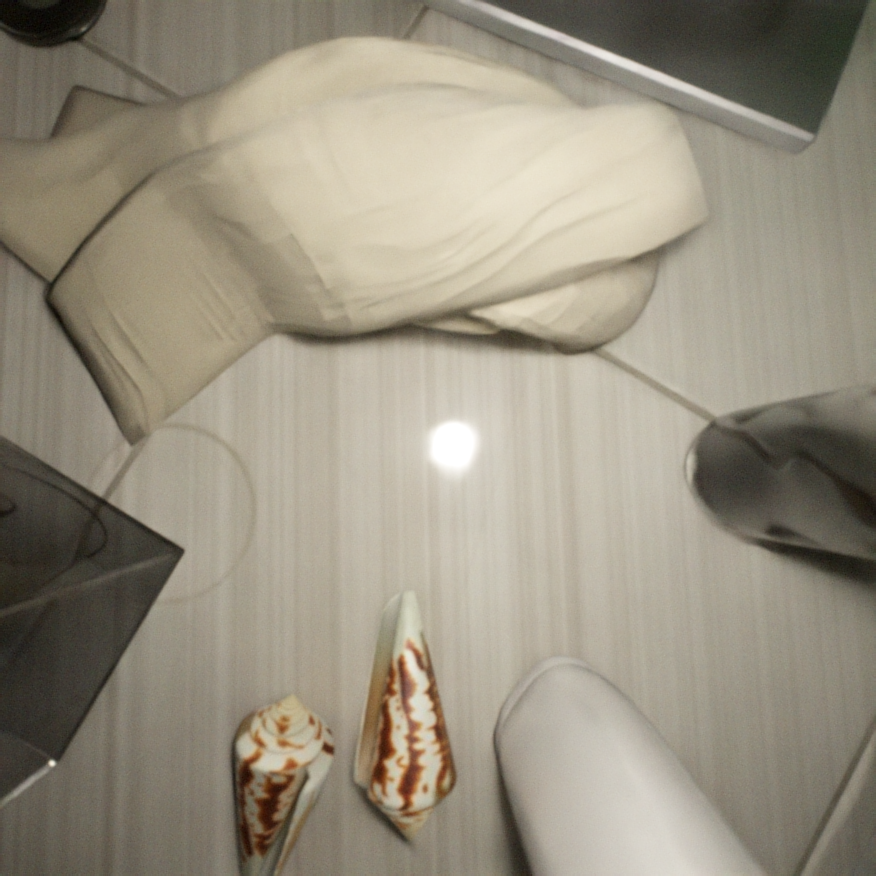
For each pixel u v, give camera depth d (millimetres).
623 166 94
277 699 154
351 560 157
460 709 153
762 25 160
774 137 162
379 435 160
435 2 168
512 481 158
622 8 162
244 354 163
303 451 160
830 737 150
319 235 108
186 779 152
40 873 150
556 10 162
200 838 151
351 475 159
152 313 147
